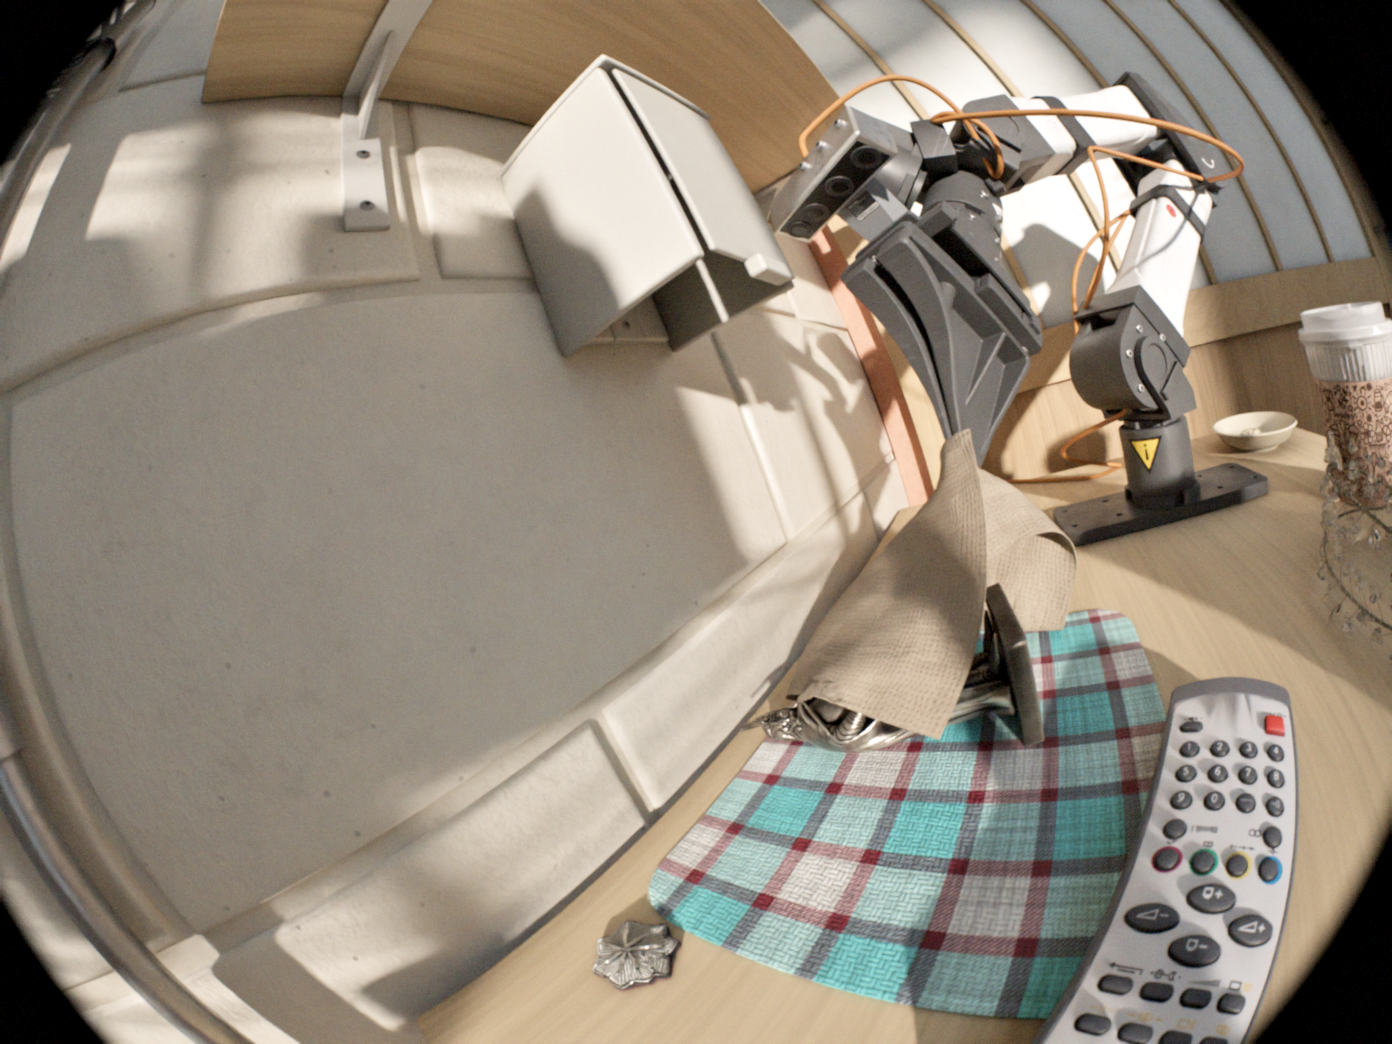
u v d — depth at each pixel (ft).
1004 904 0.227
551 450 0.613
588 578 0.619
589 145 0.474
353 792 0.330
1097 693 0.390
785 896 0.358
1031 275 1.254
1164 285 0.479
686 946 0.329
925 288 0.544
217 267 0.265
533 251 0.611
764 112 0.818
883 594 0.636
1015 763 0.382
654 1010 0.251
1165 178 0.376
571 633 0.580
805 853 0.410
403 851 0.350
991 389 0.616
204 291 0.256
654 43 0.514
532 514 0.573
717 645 0.790
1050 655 0.518
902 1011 0.177
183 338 0.244
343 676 0.360
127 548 0.195
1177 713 0.229
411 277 0.483
